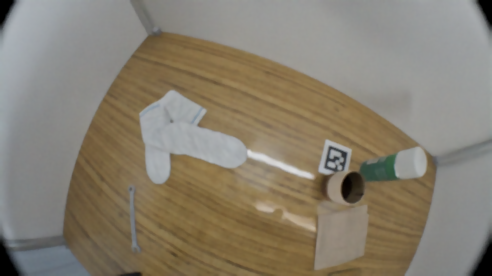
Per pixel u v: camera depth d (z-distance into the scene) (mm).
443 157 347
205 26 446
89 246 317
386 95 359
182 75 473
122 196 378
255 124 433
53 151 287
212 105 447
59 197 318
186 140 409
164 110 435
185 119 428
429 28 128
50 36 156
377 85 352
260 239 359
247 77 470
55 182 301
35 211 185
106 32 345
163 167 395
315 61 407
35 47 121
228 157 403
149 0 375
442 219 251
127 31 426
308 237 357
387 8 167
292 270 332
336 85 449
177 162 407
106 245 329
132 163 403
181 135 409
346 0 208
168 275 321
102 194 375
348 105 451
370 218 362
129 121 436
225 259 343
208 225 367
